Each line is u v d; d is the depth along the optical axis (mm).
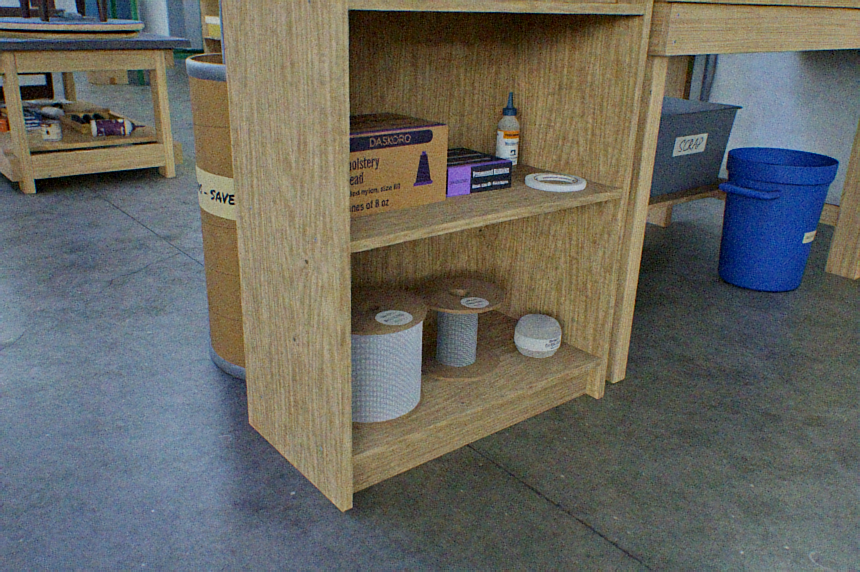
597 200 1325
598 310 1462
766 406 1504
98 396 1468
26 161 2852
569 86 1407
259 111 1106
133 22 3018
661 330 1842
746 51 1480
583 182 1352
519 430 1394
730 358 1706
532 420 1428
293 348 1178
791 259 2065
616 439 1374
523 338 1460
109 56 2923
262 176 1141
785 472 1292
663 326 1865
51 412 1408
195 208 2763
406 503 1183
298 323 1146
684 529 1143
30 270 2110
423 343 1523
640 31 1266
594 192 1326
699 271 2261
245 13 1079
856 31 1737
